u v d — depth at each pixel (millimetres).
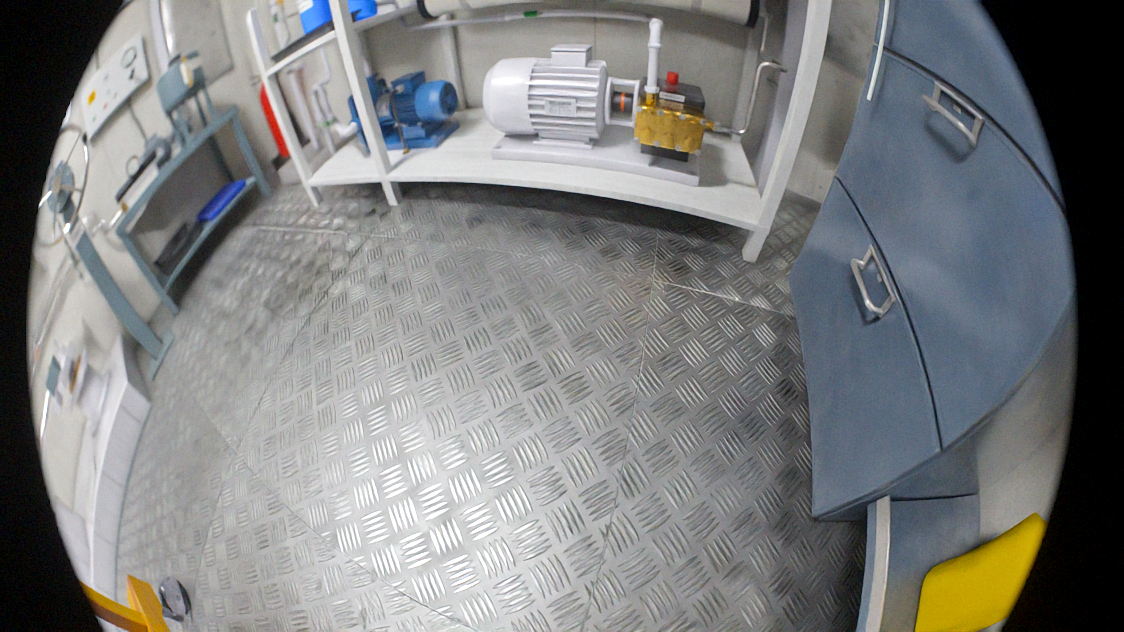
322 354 672
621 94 746
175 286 987
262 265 916
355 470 520
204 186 1108
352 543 442
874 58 227
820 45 326
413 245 866
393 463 530
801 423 521
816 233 517
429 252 842
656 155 805
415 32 975
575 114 743
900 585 176
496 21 911
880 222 305
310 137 1380
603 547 446
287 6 792
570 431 557
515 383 614
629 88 1009
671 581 404
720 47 774
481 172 849
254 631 292
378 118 956
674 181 781
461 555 443
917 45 114
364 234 929
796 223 877
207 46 651
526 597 406
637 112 650
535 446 545
